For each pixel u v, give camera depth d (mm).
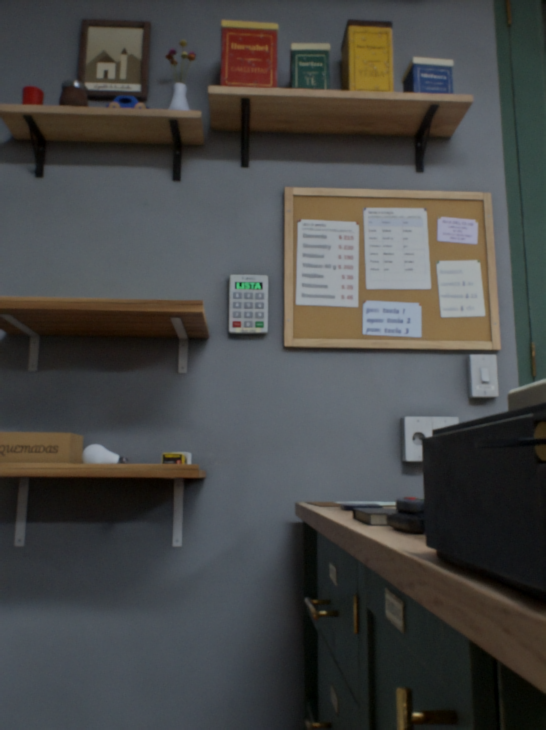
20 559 1656
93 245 1822
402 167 1914
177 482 1708
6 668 1606
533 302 1855
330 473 1735
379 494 1731
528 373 1814
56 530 1673
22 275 1796
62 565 1658
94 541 1673
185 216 1852
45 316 1555
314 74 1784
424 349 1807
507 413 383
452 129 1893
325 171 1900
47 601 1640
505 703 435
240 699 1619
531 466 322
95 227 1833
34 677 1605
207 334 1741
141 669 1621
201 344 1784
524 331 1837
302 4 2001
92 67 1915
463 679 452
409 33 2000
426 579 478
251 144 1904
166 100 1917
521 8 2037
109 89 1904
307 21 1991
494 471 369
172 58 1861
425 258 1849
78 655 1620
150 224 1842
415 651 577
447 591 429
